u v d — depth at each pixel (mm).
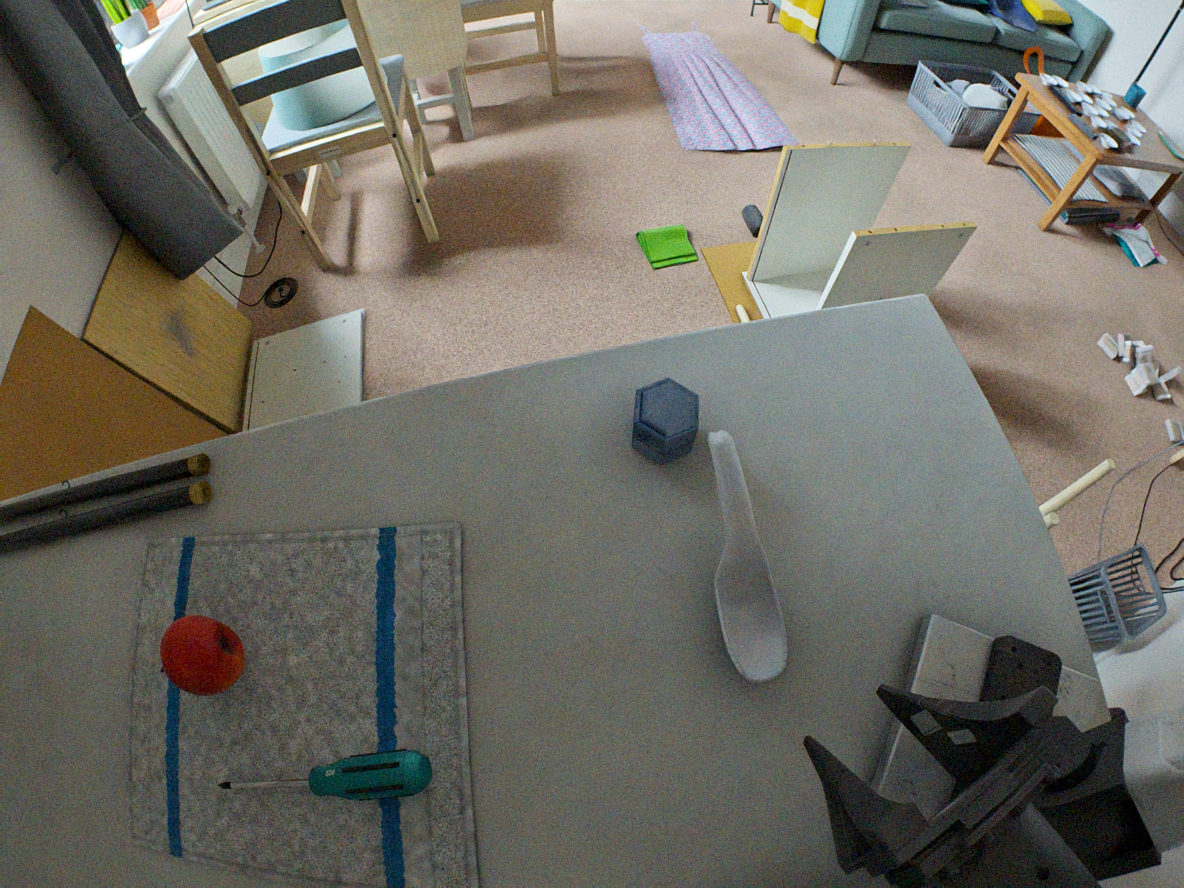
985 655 330
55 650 352
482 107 1878
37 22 493
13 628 357
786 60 2047
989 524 394
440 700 348
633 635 371
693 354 474
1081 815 168
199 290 1199
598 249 1496
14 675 335
